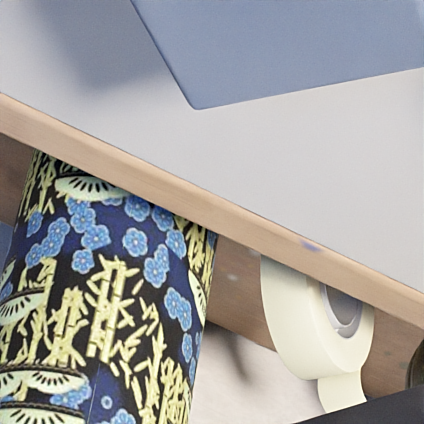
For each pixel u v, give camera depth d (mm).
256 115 319
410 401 65
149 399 375
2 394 370
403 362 523
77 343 372
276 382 540
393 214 340
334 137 320
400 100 304
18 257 401
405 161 322
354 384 437
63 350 371
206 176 343
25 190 424
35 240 398
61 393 364
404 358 521
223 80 257
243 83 256
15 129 343
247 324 524
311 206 344
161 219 402
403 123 311
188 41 250
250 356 539
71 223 395
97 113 331
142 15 247
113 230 393
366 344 444
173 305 394
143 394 374
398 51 240
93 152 344
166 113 326
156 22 247
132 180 350
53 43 313
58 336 374
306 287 412
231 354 535
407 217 340
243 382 532
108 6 299
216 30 246
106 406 365
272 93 257
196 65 255
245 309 515
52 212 400
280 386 540
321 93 308
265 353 543
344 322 439
